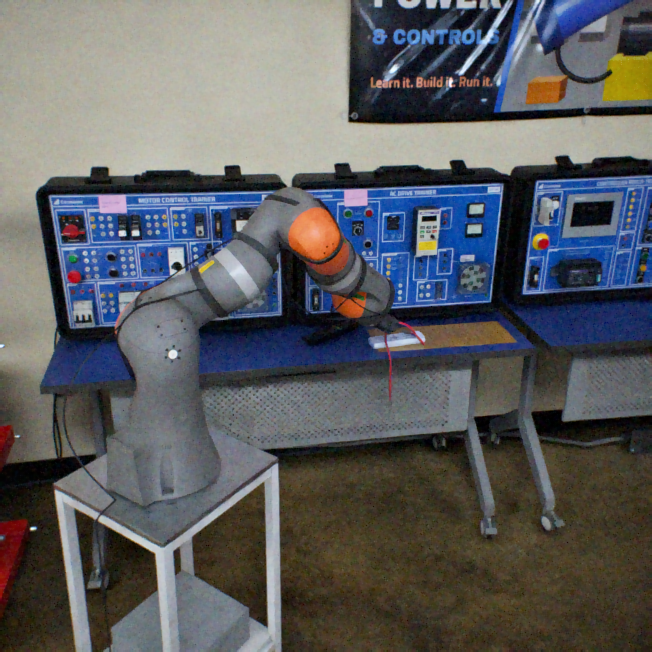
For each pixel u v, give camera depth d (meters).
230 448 1.870
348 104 2.578
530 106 2.707
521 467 3.045
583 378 2.607
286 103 2.536
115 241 2.258
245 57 2.454
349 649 2.190
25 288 2.612
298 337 2.403
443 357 2.302
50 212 2.192
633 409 2.703
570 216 2.585
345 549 2.571
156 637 1.911
